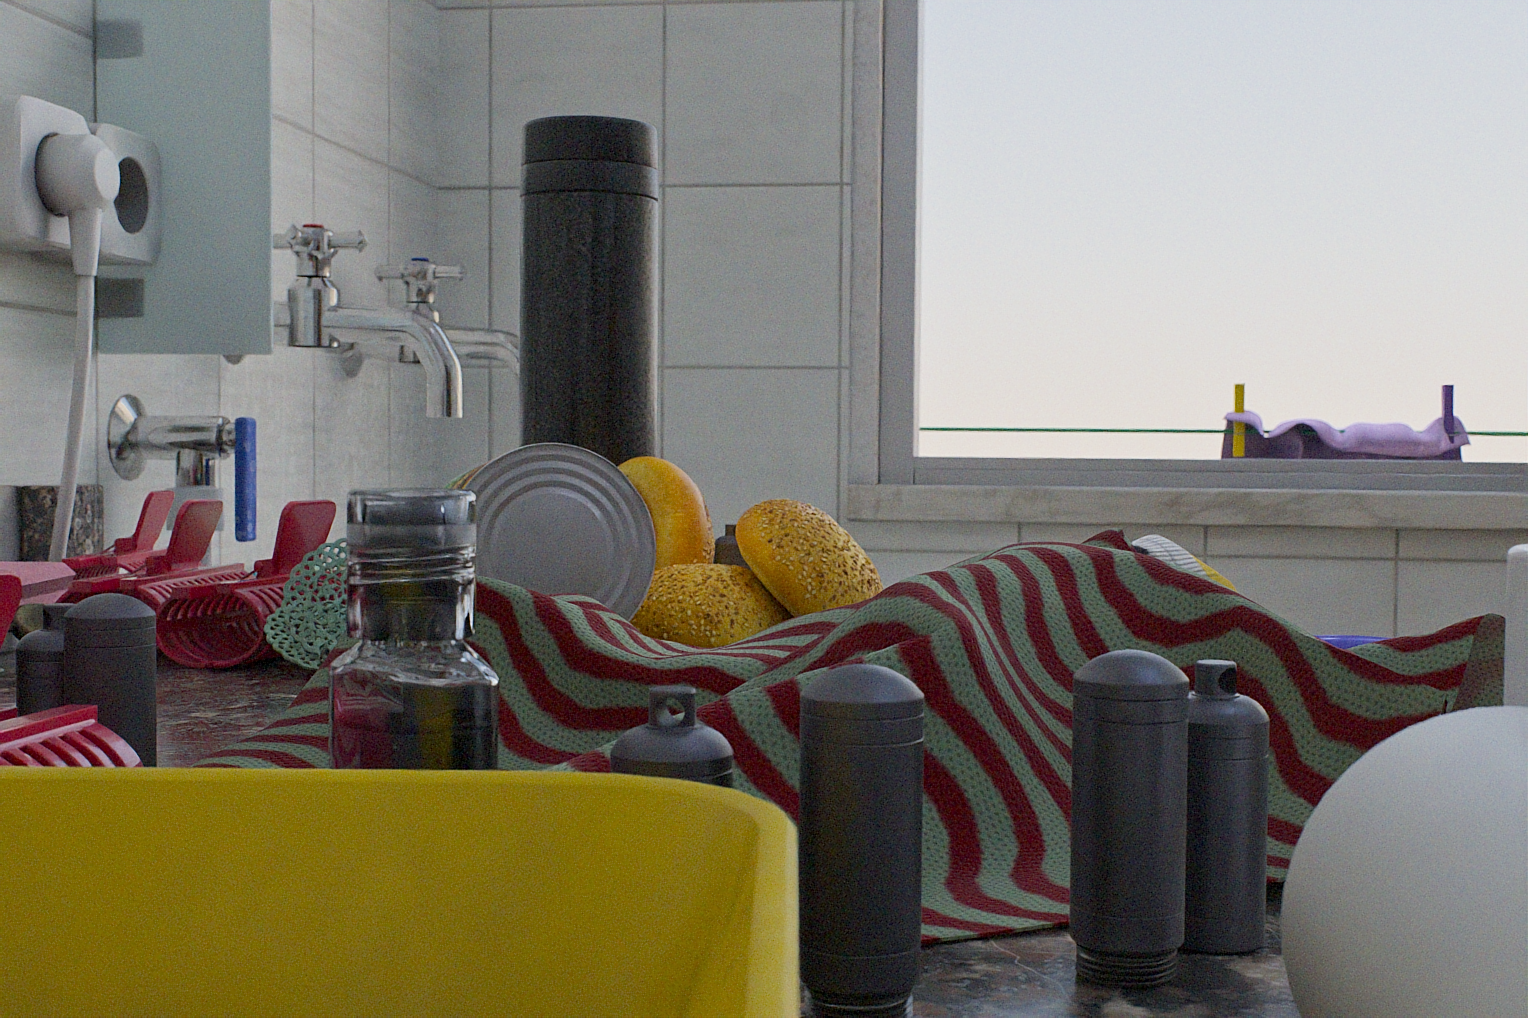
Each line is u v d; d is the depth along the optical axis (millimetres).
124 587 680
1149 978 278
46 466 956
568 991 217
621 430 851
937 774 359
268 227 987
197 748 490
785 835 194
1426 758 200
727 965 169
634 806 225
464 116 1551
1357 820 200
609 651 444
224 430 1025
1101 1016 264
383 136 1429
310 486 1298
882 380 1546
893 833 253
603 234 843
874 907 253
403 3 1468
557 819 226
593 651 444
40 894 223
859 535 1520
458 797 228
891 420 1546
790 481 1526
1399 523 1440
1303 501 1449
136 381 1048
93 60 996
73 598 694
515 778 229
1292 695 379
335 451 1342
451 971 220
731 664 446
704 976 192
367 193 1397
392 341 1151
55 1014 219
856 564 707
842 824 253
